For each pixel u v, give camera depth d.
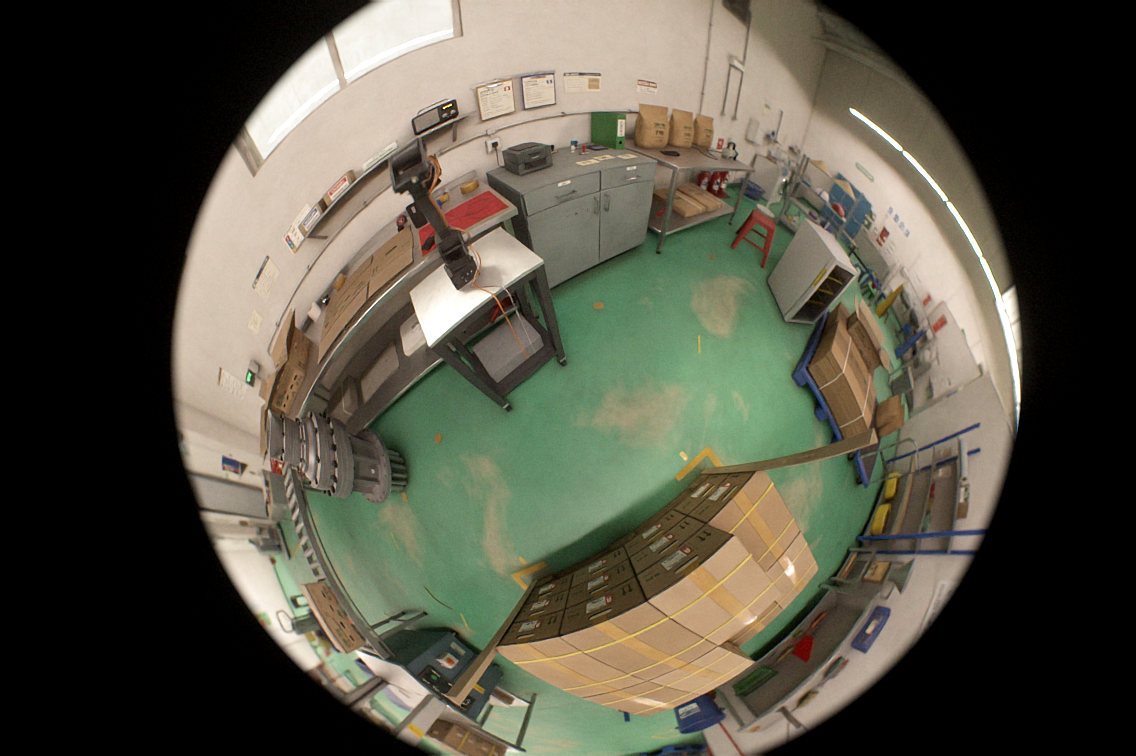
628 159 1.087
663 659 0.228
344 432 0.640
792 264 1.378
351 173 0.325
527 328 1.204
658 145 1.238
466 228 0.787
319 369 0.534
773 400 1.371
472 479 1.185
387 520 0.955
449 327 0.646
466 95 0.460
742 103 1.048
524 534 1.069
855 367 0.972
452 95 0.399
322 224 0.397
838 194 2.074
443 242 0.561
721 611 0.324
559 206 1.092
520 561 0.989
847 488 0.969
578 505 1.154
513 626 0.406
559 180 0.943
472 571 0.912
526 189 0.902
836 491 0.993
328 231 0.480
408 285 1.374
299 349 0.471
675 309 1.642
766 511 0.628
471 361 1.255
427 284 0.727
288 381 0.367
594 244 1.504
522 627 0.392
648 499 1.165
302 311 0.568
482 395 1.394
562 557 1.017
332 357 0.574
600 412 1.364
